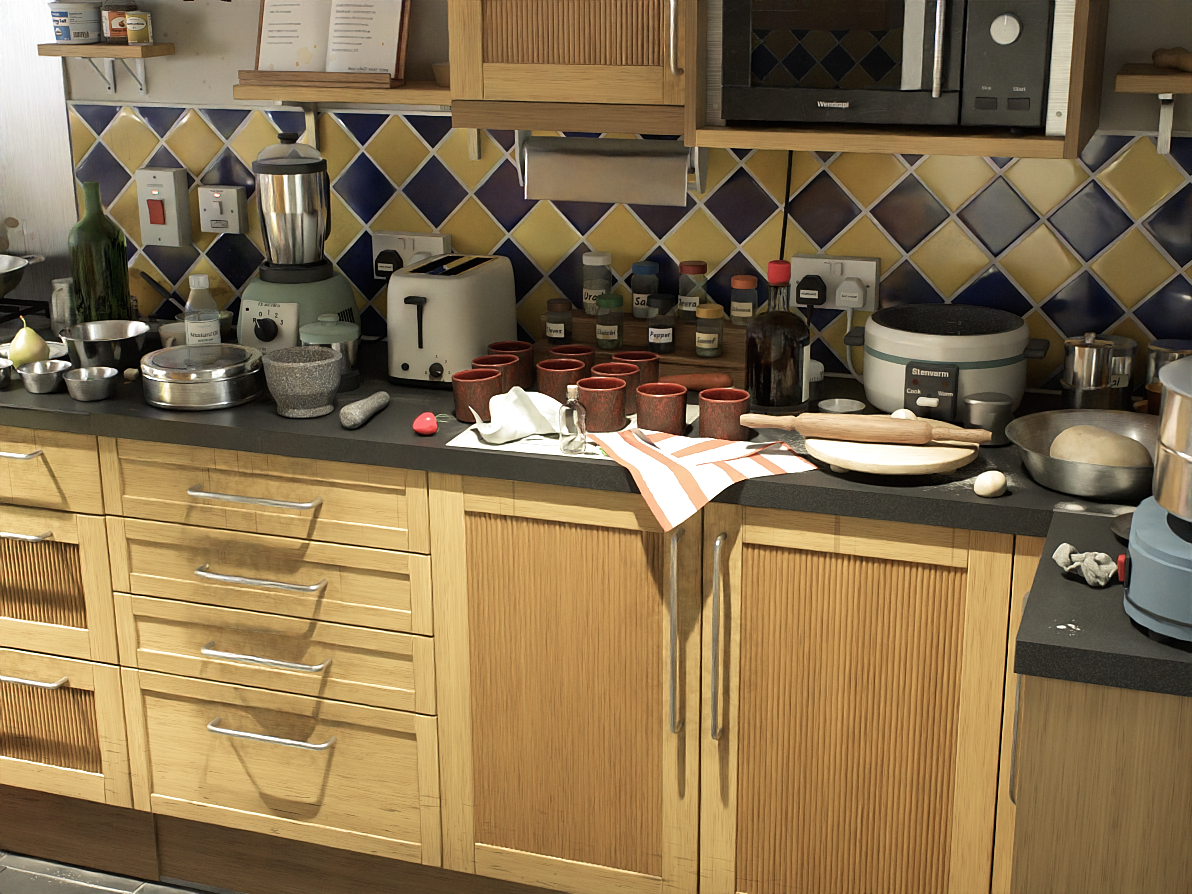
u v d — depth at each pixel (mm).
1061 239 2711
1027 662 1813
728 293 2931
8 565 2894
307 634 2710
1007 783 2361
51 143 3329
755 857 2541
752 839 2536
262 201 2946
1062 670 1802
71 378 2821
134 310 3235
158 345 3168
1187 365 1823
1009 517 2240
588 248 2999
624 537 2467
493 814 2690
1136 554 1813
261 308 2955
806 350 2593
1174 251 2656
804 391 2610
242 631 2760
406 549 2599
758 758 2492
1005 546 2265
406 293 2808
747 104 2425
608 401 2556
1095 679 1792
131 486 2755
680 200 2729
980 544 2276
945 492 2293
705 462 2419
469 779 2680
